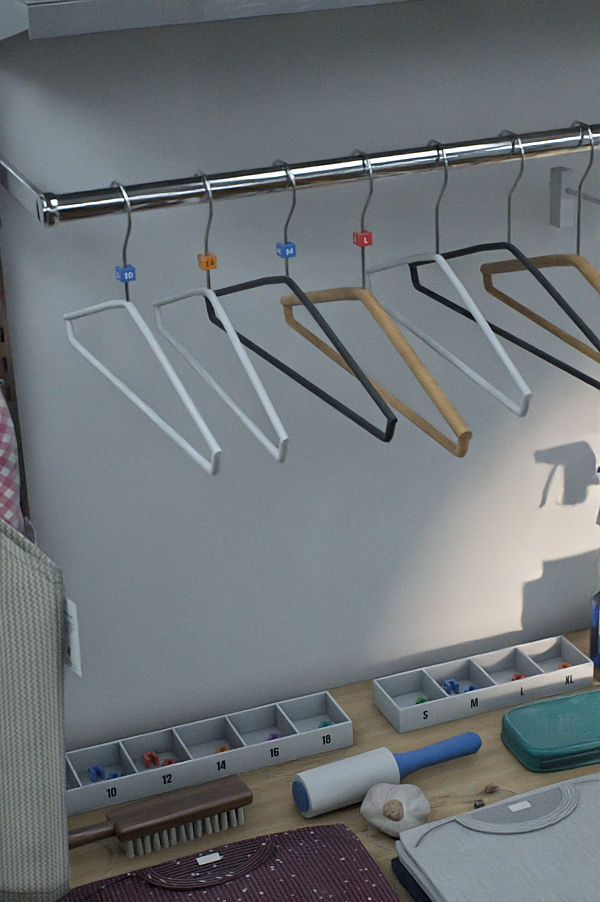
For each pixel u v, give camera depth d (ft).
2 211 5.700
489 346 6.575
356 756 6.134
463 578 6.915
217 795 5.980
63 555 6.227
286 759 6.386
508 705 6.682
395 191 6.199
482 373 6.606
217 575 6.492
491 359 6.599
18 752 5.067
